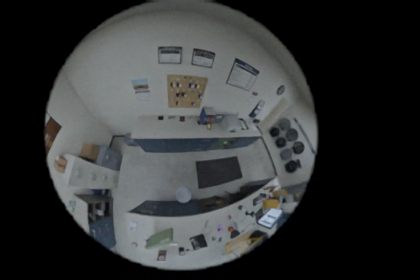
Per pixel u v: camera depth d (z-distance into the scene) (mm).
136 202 1242
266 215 359
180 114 1588
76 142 756
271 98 1042
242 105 1354
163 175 1708
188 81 985
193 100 1285
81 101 798
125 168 1670
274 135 1823
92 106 1030
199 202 1305
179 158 1988
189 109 1482
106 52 404
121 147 1987
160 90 1098
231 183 1624
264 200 591
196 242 373
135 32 336
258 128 1632
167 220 579
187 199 1218
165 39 486
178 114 1585
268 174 1650
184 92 1124
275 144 1738
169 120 1487
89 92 763
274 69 507
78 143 806
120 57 543
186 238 433
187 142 1495
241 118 1665
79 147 824
